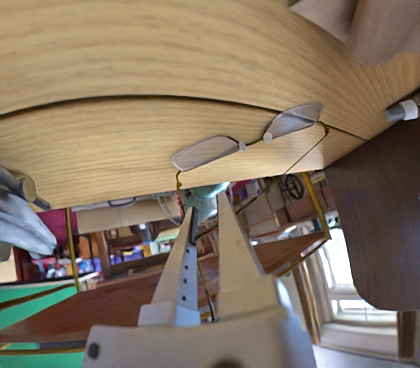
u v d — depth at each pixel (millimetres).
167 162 124
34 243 64
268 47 53
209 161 142
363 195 254
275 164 208
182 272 76
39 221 68
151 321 56
